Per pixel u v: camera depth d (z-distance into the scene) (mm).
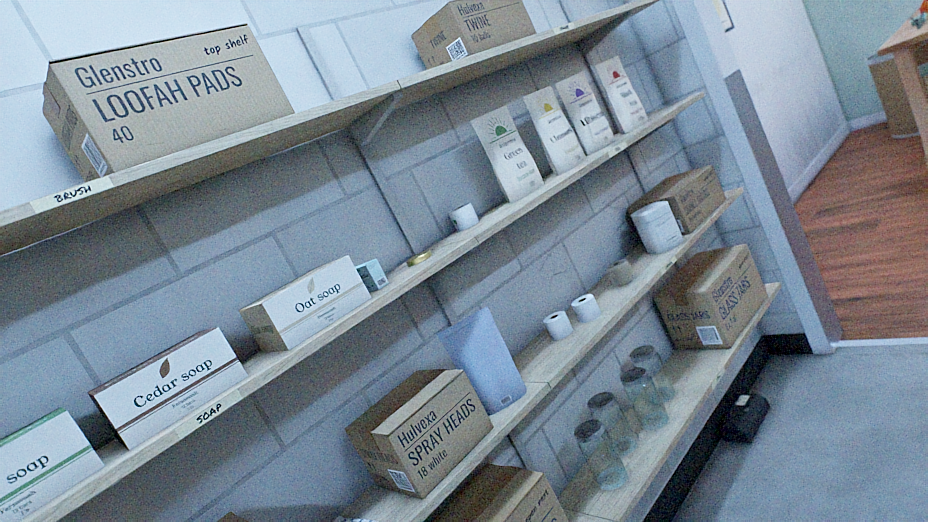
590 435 1449
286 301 990
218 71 957
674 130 2292
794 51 4683
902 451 1692
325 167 1297
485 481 1333
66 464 768
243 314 1050
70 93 816
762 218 2222
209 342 902
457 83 1531
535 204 1368
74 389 942
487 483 1321
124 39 1080
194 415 837
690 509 1861
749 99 2192
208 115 933
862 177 3970
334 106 1071
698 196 1888
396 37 1488
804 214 3823
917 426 1752
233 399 873
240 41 992
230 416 1083
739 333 1900
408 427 1076
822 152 4657
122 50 870
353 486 1211
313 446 1172
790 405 2109
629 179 2038
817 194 4067
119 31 1077
